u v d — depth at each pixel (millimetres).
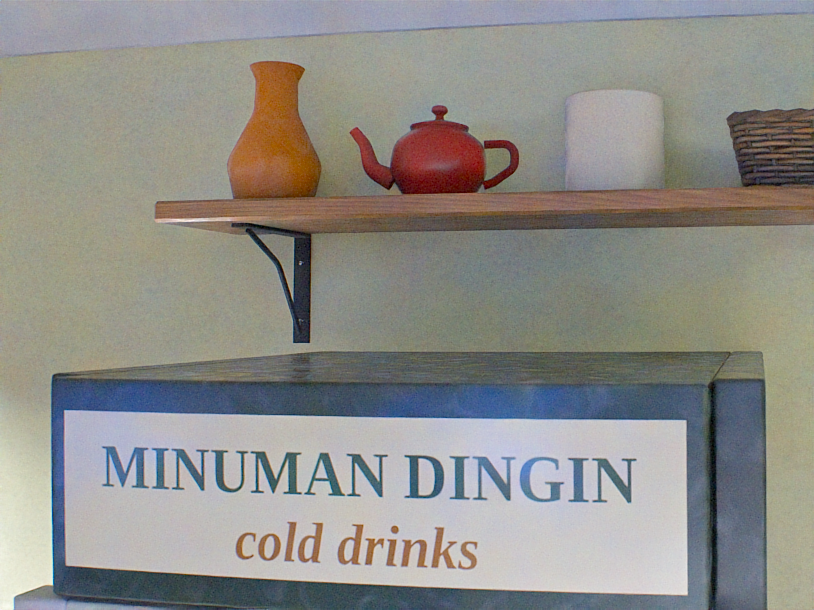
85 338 1349
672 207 1070
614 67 1290
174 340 1334
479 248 1295
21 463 1350
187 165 1347
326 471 692
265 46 1344
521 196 1088
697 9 1273
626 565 666
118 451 710
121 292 1347
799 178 1093
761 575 705
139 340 1340
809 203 1055
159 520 703
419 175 1144
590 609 667
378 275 1308
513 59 1305
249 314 1324
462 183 1162
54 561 711
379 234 1311
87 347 1348
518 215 1099
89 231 1358
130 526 705
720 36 1278
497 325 1287
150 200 1350
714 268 1261
